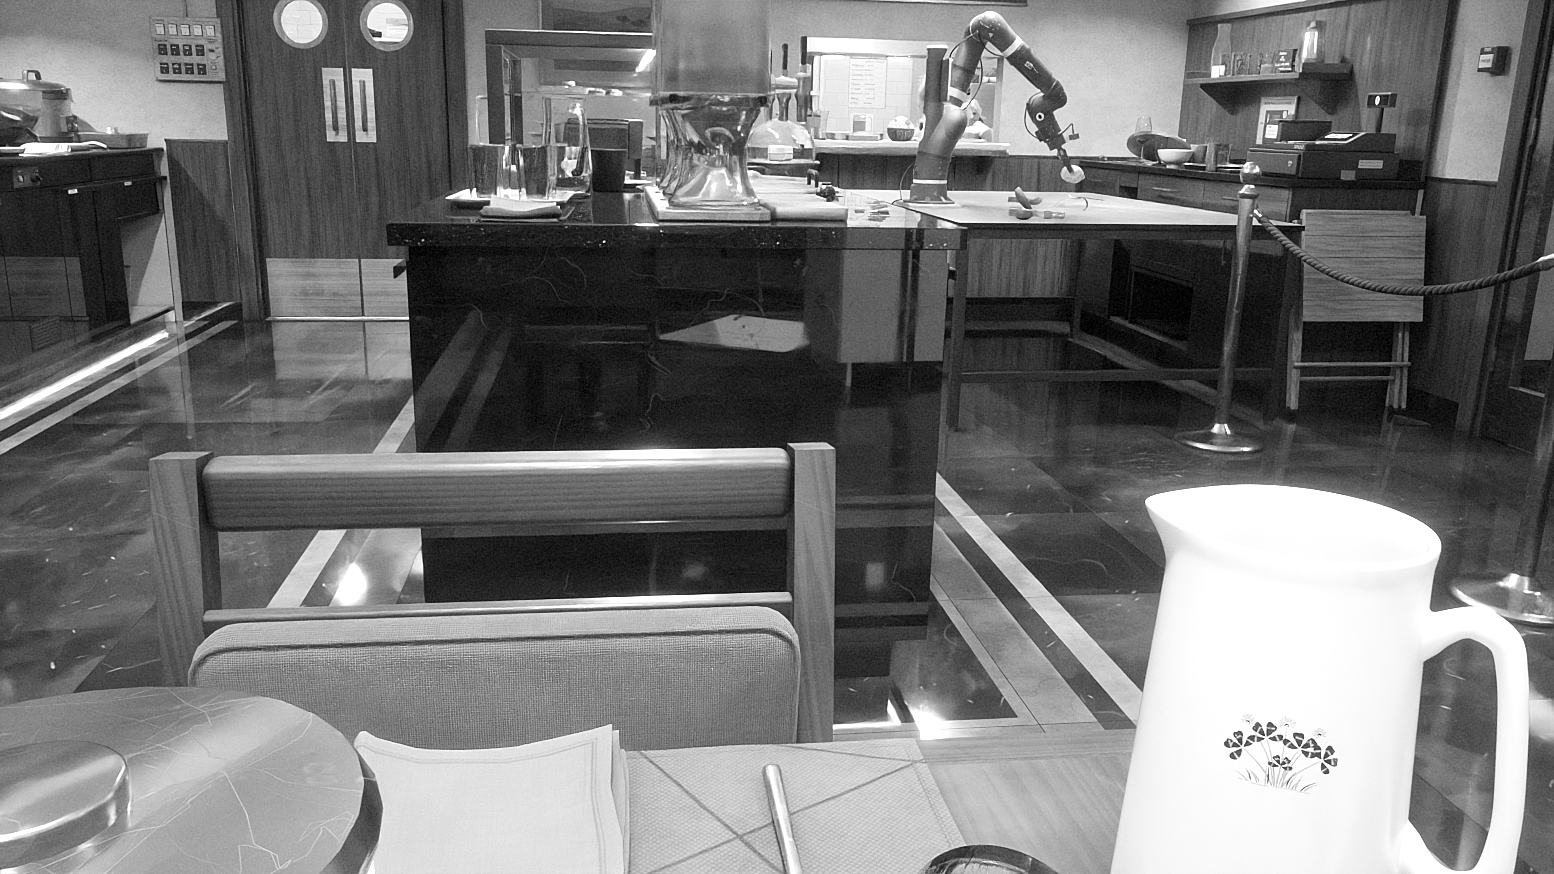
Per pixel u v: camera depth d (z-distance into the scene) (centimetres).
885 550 228.8
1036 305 682.1
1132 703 232.3
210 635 69.2
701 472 74.8
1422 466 402.3
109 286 538.4
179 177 604.3
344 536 313.4
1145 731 49.7
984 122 863.7
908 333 218.4
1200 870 47.0
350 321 631.7
